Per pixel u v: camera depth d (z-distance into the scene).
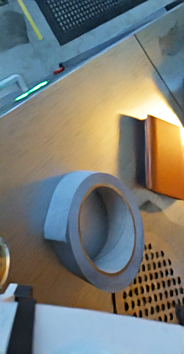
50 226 0.370
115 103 0.502
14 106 0.421
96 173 0.388
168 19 0.649
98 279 0.347
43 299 0.358
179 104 0.574
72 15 1.760
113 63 0.531
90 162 0.442
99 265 0.378
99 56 0.521
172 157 0.491
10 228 0.362
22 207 0.376
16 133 0.402
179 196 0.471
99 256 0.399
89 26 1.797
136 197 0.459
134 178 0.469
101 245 0.409
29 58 1.523
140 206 0.457
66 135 0.437
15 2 1.599
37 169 0.400
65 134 0.437
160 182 0.463
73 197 0.363
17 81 0.689
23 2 1.625
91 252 0.400
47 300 0.359
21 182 0.385
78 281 0.382
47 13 1.674
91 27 1.804
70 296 0.372
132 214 0.393
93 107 0.478
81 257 0.346
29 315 0.134
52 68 1.570
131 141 0.491
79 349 0.101
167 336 0.136
